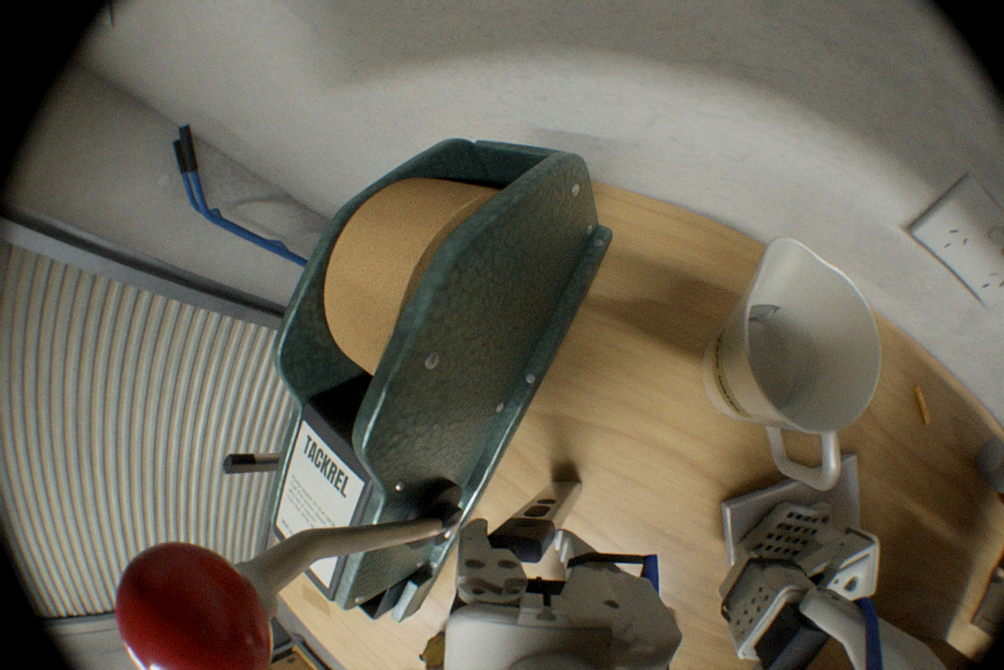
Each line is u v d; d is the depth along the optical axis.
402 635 0.279
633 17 0.109
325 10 0.140
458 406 0.189
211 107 0.361
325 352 0.192
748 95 0.121
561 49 0.157
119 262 0.493
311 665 1.234
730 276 0.246
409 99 0.274
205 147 0.650
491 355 0.198
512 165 0.224
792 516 0.169
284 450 0.192
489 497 0.279
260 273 1.155
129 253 0.544
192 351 0.919
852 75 0.060
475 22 0.150
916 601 0.099
